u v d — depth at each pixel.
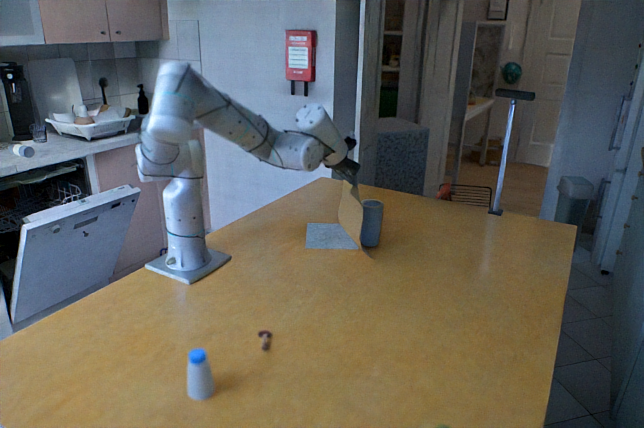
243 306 1.412
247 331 1.297
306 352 1.218
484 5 5.303
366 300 1.454
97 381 1.100
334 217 2.076
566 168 3.666
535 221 2.071
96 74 3.071
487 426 0.995
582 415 1.955
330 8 2.444
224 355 1.201
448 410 1.037
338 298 1.463
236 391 1.083
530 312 1.403
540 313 1.398
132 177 2.769
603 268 3.068
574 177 3.356
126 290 1.482
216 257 1.667
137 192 2.369
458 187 4.765
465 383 1.118
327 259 1.705
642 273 1.879
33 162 2.223
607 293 2.883
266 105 2.858
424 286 1.538
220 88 3.004
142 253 2.957
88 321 1.323
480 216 2.116
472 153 5.625
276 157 1.392
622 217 2.913
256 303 1.428
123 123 2.762
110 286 1.502
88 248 2.387
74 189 2.635
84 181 2.591
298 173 2.897
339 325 1.331
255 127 1.203
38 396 1.048
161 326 1.310
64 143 2.534
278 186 3.013
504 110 5.558
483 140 5.402
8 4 2.210
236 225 1.977
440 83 3.768
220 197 3.322
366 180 2.967
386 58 4.063
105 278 2.766
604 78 3.338
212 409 1.029
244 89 2.907
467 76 4.123
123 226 2.503
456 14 3.645
